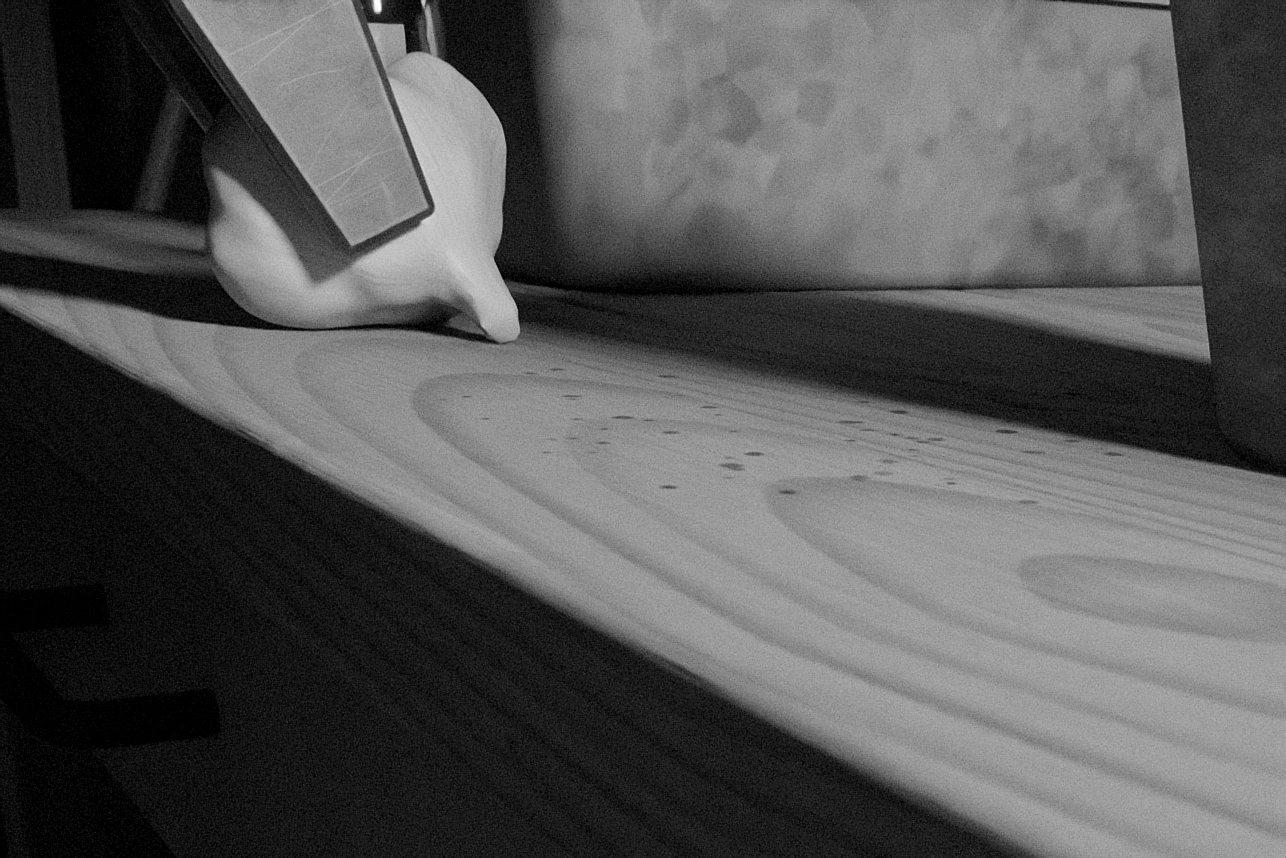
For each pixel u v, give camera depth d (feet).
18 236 2.110
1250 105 0.869
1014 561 0.728
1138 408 1.147
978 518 0.805
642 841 0.631
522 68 1.659
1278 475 0.938
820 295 1.801
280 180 1.265
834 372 1.254
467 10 1.711
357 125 1.223
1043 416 1.100
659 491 0.835
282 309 1.323
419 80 1.333
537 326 1.448
